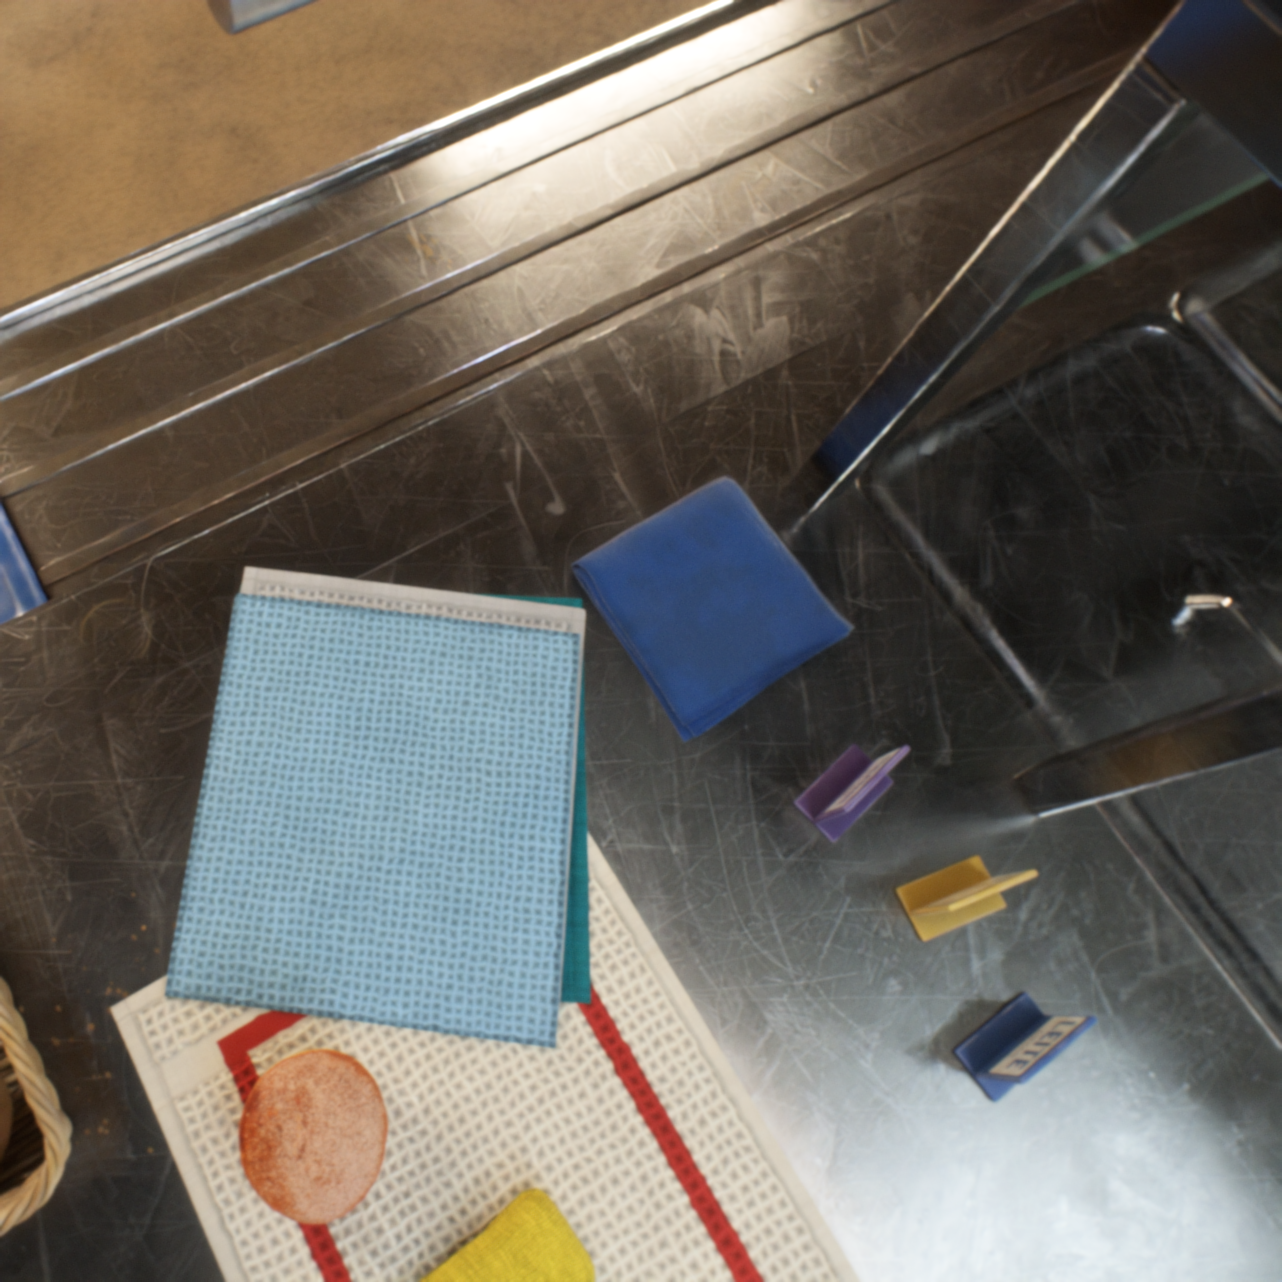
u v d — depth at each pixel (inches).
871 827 30.49
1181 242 37.63
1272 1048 28.51
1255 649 32.39
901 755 28.92
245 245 41.38
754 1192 27.14
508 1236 26.21
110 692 31.71
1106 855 30.24
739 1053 28.42
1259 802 30.78
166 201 81.49
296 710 31.31
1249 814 30.66
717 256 41.11
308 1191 25.24
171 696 31.73
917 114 43.79
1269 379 35.70
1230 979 29.12
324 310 40.36
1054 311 36.61
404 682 31.62
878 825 30.51
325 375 39.37
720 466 34.48
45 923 29.48
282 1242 26.71
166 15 88.07
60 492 37.67
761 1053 28.42
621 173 42.67
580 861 29.93
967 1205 27.20
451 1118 27.70
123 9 88.28
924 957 29.27
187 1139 27.50
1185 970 29.18
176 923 29.50
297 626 32.23
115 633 32.36
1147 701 31.81
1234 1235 27.00
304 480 34.17
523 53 86.81
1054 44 45.15
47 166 82.60
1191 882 29.99
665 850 30.24
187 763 31.04
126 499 37.58
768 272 37.04
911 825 30.52
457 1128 27.62
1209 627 32.63
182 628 32.42
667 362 35.76
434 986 28.59
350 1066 26.40
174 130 83.89
